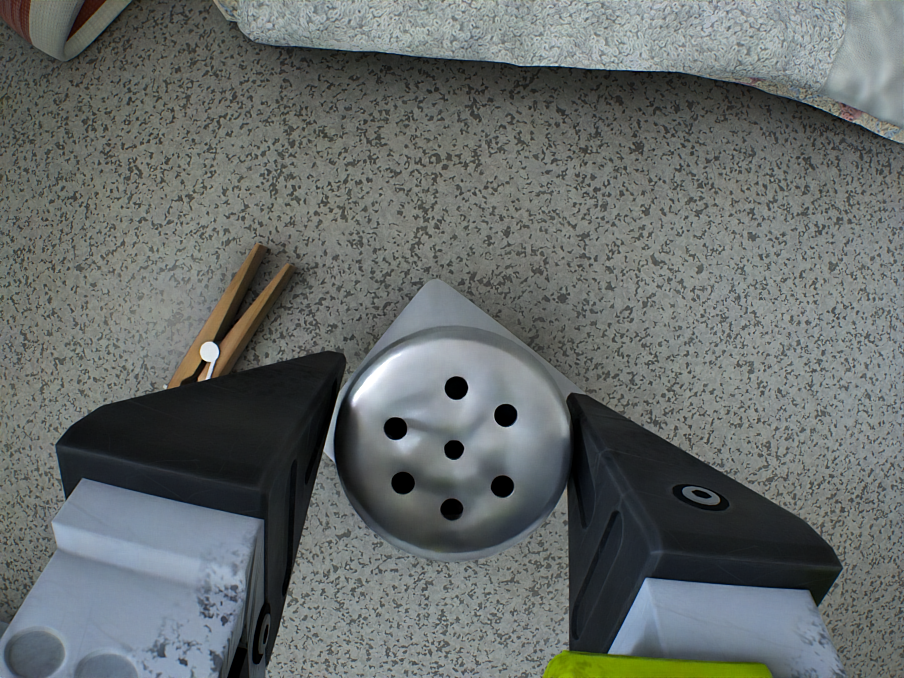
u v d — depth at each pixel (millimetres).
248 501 71
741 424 207
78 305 203
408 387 109
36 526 205
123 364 204
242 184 202
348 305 204
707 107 203
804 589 76
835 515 209
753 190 204
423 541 110
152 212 202
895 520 209
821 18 162
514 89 202
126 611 61
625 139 203
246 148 202
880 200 205
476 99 202
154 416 82
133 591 64
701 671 56
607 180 204
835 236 205
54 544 206
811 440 208
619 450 103
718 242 205
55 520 65
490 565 208
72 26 194
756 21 162
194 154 202
